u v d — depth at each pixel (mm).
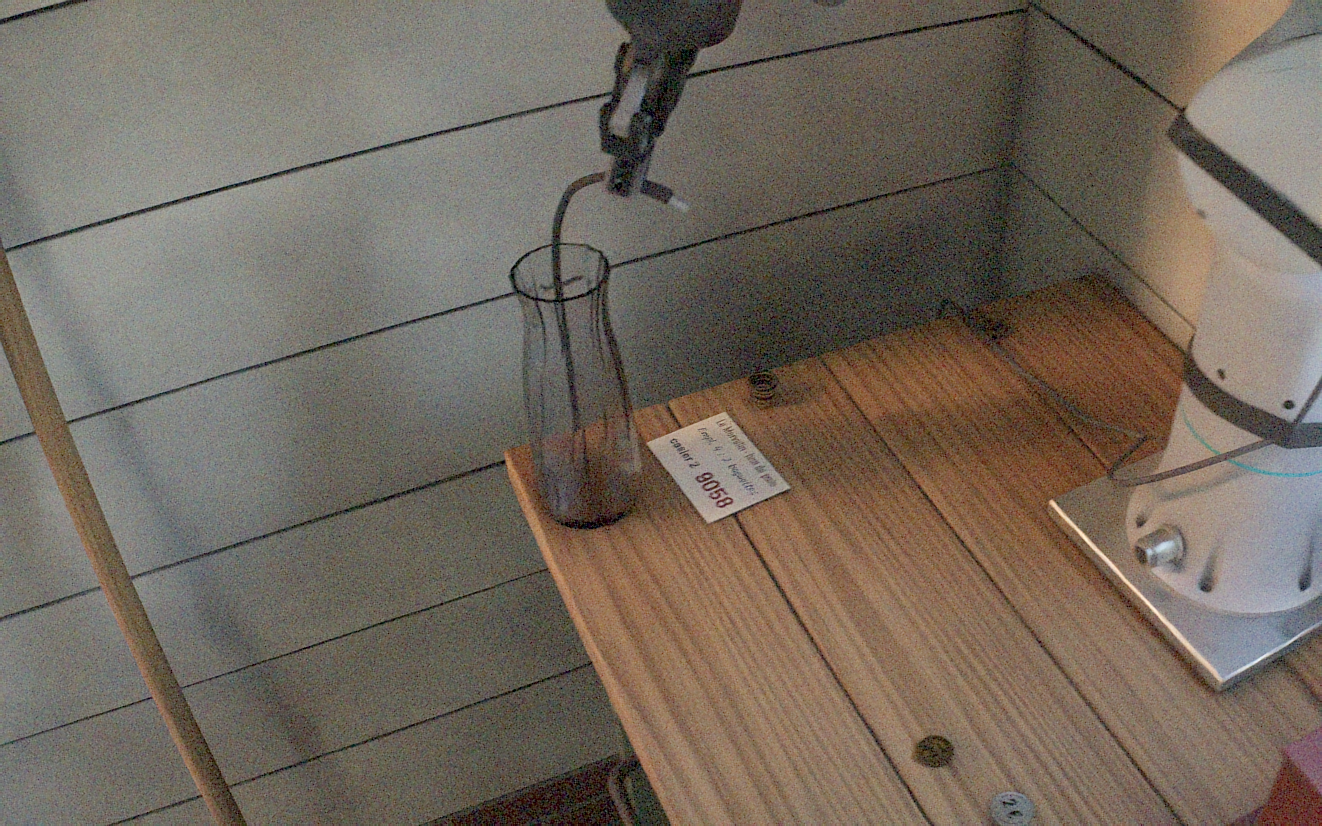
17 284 901
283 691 1274
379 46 953
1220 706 876
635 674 874
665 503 996
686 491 1003
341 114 968
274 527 1156
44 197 877
